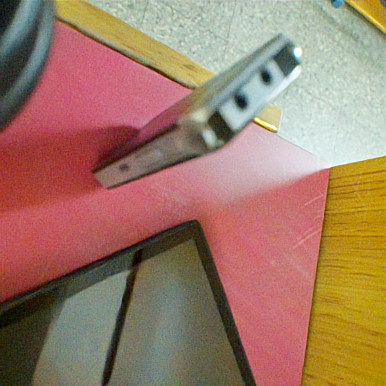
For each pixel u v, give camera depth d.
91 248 0.162
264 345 0.202
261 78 0.099
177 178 0.187
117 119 0.174
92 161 0.166
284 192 0.222
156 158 0.111
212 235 0.193
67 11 0.189
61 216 0.157
